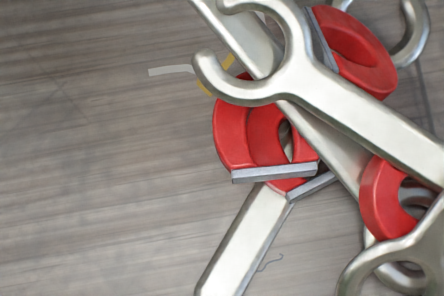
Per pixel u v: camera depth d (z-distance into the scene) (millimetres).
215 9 456
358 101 457
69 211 501
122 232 499
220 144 475
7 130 510
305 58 455
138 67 515
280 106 466
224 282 490
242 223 495
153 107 511
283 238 498
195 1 455
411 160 460
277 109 492
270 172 473
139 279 494
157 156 506
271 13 453
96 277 495
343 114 458
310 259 495
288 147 502
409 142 459
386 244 460
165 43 518
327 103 458
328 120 460
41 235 499
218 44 517
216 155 506
